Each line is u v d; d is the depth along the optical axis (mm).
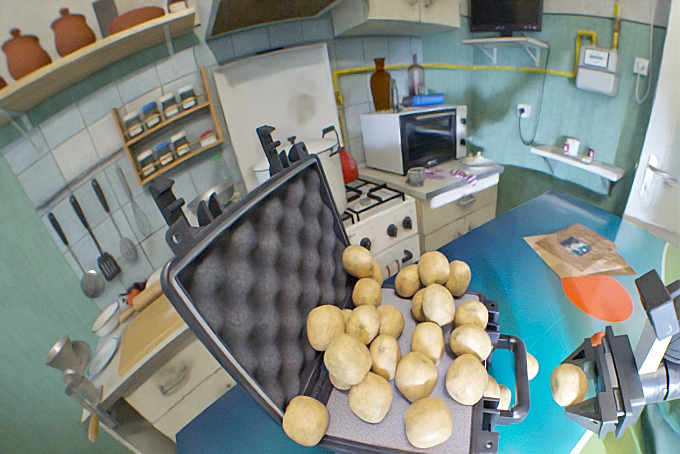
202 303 184
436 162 1195
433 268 375
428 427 254
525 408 319
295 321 298
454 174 1129
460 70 1358
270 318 260
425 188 1026
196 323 172
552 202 1052
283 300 289
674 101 659
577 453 408
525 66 1185
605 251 794
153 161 596
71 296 509
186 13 336
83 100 292
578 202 1071
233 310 218
